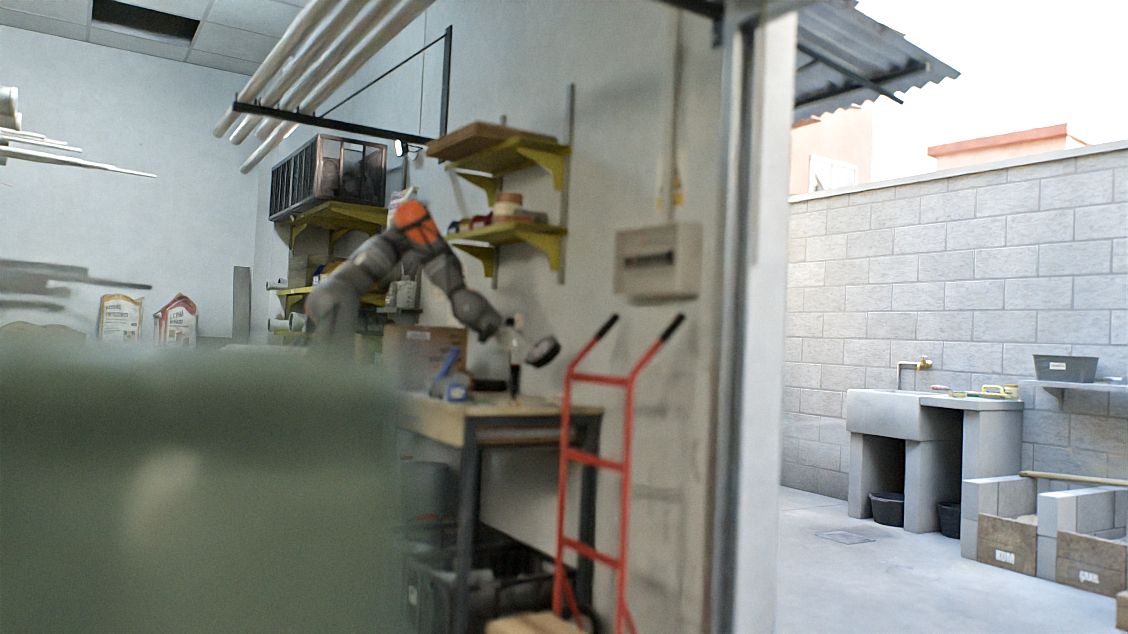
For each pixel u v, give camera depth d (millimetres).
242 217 5923
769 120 2324
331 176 4439
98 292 5427
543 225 3036
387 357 366
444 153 3327
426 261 2886
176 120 5691
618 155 2865
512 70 3618
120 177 5502
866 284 5832
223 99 5858
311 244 5571
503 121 3637
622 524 2282
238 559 326
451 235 3447
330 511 346
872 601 3486
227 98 5873
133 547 306
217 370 324
